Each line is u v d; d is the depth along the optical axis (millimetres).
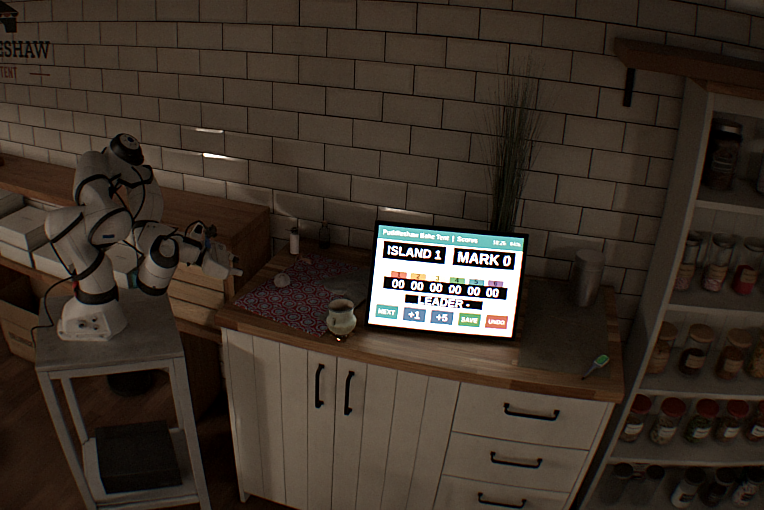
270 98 2107
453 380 1471
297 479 1822
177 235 1676
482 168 1906
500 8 1745
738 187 1498
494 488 1552
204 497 1774
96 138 2459
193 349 2343
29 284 2877
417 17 1846
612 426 1737
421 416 1559
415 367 1499
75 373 1471
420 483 1641
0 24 2515
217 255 1763
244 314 1703
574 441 1413
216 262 1692
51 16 2378
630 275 1814
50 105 2514
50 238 1507
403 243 1641
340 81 1995
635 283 1814
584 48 1683
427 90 1899
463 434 1529
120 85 2330
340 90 2006
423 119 1931
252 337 1685
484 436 1511
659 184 1702
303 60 2020
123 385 2505
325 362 1616
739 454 1565
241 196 2265
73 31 2348
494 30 1769
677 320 1775
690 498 1663
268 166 2185
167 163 2349
